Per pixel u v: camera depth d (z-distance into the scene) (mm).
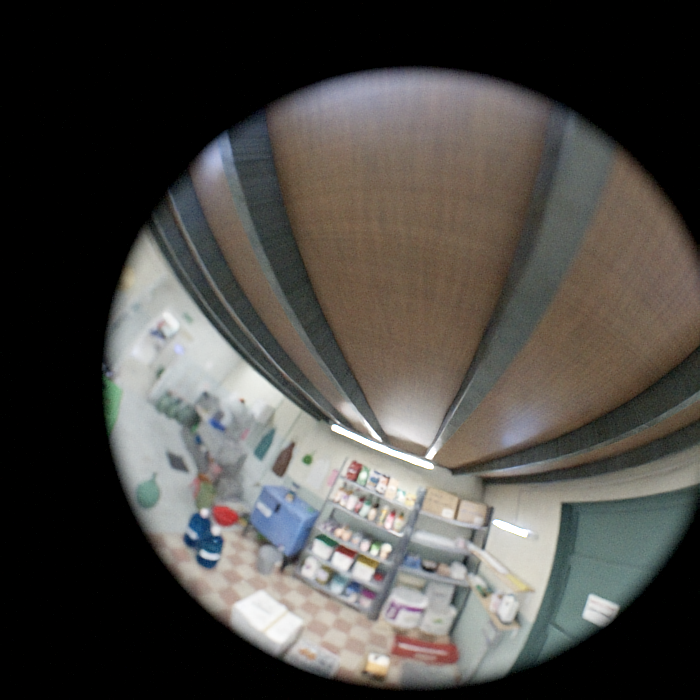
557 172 53
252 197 122
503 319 202
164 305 1136
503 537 1150
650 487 243
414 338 407
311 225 225
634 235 70
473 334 336
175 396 1775
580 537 530
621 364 218
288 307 329
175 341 2533
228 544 742
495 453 961
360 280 315
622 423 268
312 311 395
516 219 148
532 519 945
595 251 124
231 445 2050
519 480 1324
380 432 1389
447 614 848
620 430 269
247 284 418
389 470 2263
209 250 251
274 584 677
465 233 190
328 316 443
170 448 1047
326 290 362
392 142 98
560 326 240
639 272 98
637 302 128
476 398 374
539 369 338
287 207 191
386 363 543
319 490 2006
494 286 240
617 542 285
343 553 1286
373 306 364
